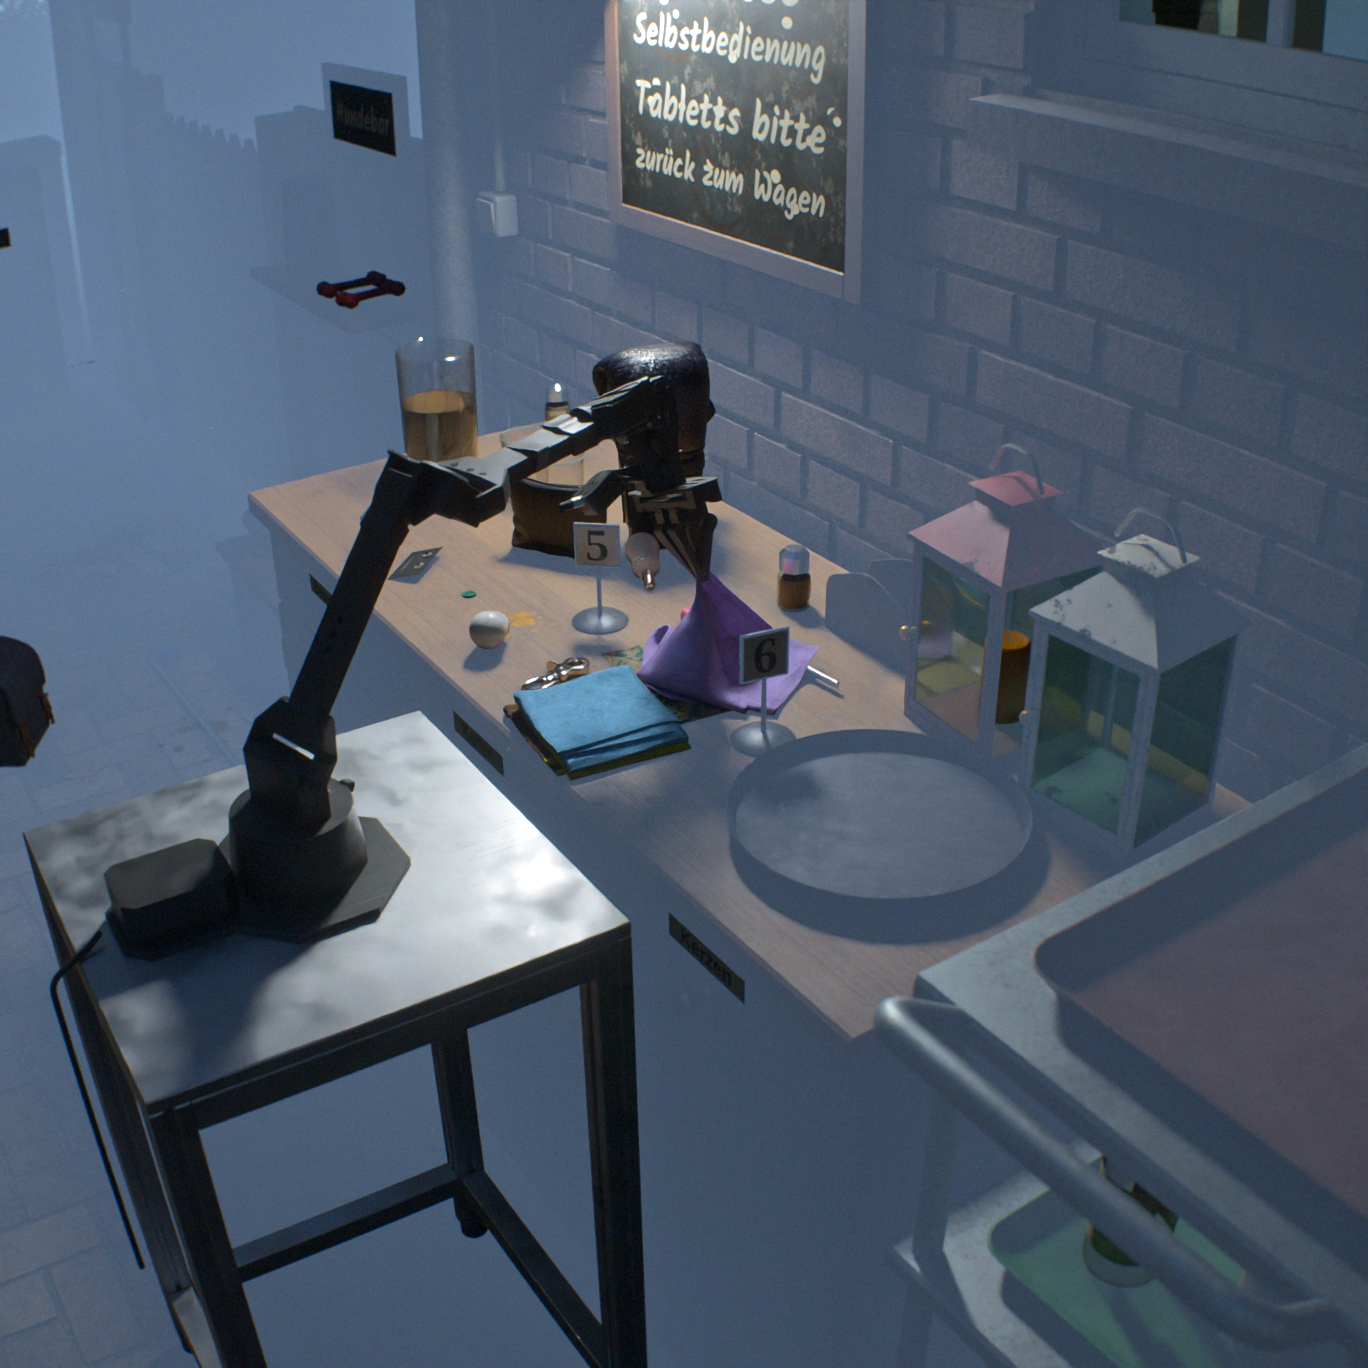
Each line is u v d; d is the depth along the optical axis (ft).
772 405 7.072
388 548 4.837
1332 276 4.370
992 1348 3.612
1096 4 4.919
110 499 15.678
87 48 16.343
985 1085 2.928
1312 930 3.531
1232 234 4.649
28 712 11.123
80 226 18.580
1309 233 4.230
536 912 4.889
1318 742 4.913
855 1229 4.635
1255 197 4.355
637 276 7.784
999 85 5.307
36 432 17.629
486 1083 7.268
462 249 8.884
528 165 8.381
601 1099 5.130
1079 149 4.889
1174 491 5.205
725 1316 5.629
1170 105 4.799
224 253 14.161
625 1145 5.283
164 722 11.614
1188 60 4.676
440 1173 7.026
